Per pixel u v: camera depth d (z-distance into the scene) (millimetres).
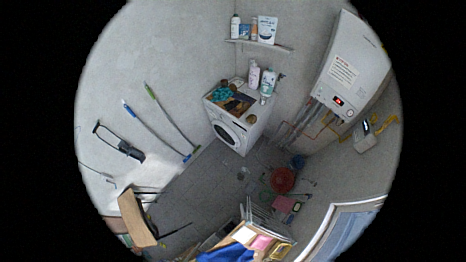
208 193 1223
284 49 505
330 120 686
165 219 820
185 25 395
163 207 952
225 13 516
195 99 945
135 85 377
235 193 1241
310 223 371
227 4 439
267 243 346
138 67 333
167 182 1133
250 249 323
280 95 1034
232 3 453
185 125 1009
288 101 1012
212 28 569
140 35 207
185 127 1024
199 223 907
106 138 253
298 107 966
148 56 350
